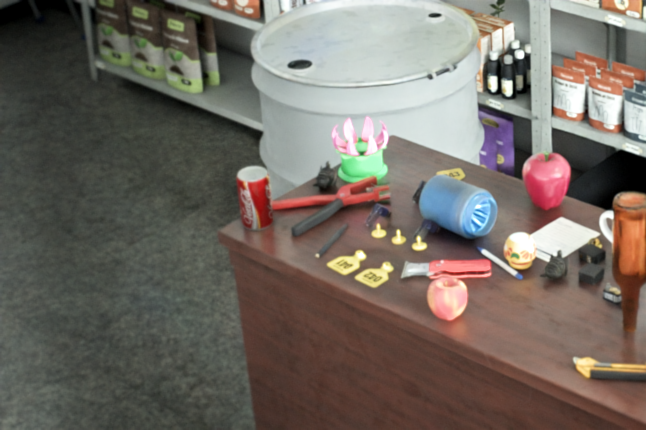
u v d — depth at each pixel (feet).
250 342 10.412
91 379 13.454
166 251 15.543
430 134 12.921
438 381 9.198
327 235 9.914
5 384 13.368
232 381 13.428
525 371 8.492
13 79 19.682
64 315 14.436
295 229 9.877
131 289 14.869
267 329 10.211
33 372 13.548
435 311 8.914
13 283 14.981
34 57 20.347
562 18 15.727
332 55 13.205
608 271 9.430
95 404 13.103
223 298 14.703
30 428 12.766
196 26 18.364
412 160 10.865
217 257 15.421
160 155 17.558
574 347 8.681
